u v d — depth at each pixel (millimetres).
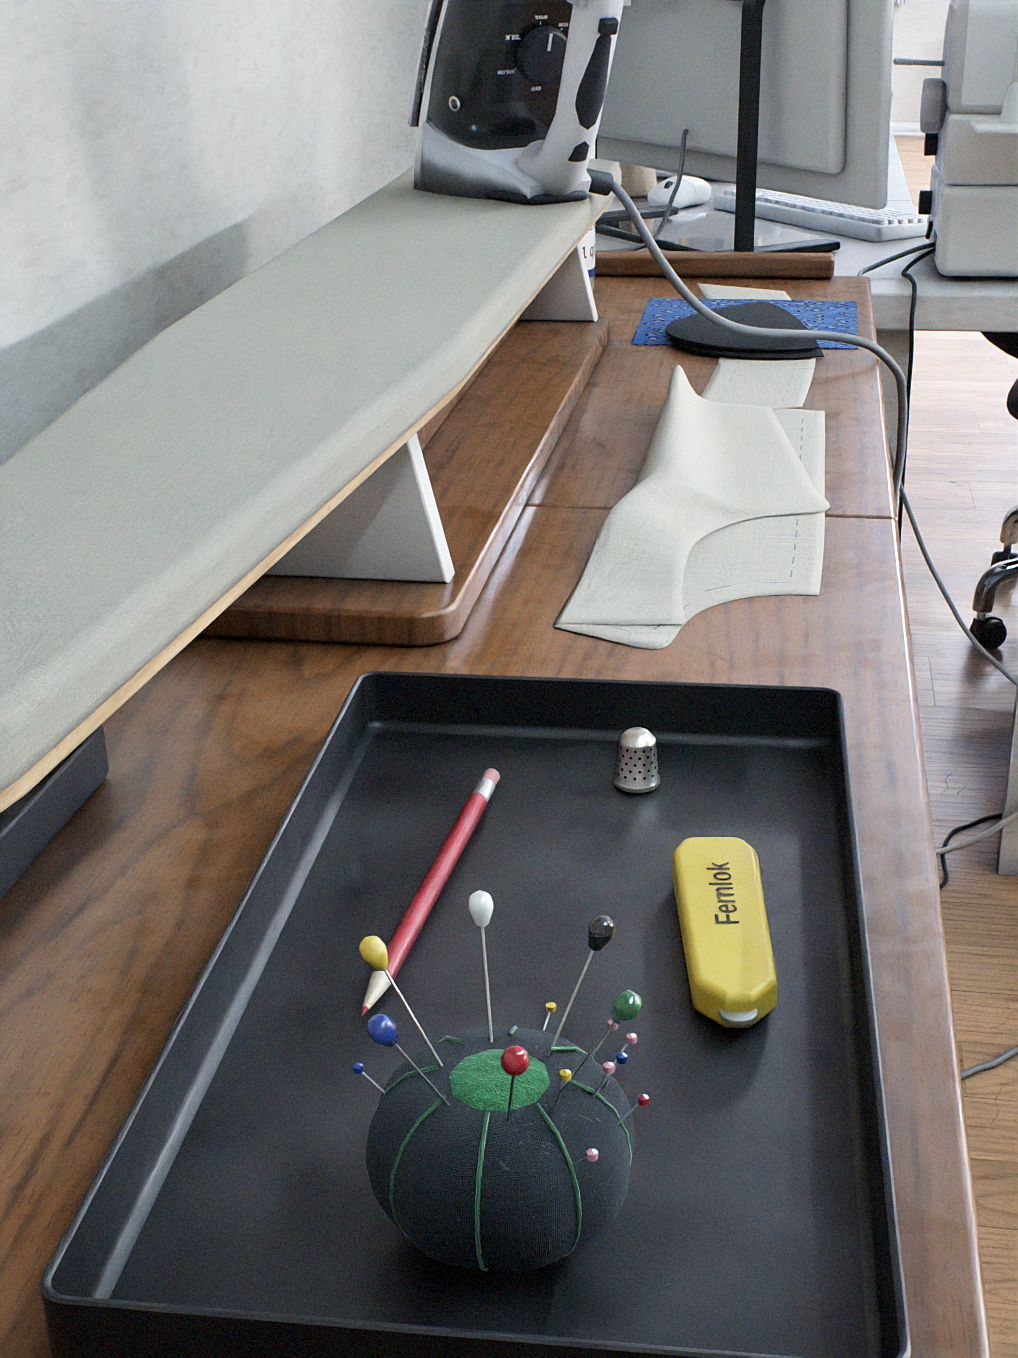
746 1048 516
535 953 565
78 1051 525
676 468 975
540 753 700
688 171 2143
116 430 668
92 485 603
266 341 804
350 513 829
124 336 1133
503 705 713
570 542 941
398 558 834
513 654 800
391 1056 515
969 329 1828
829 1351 407
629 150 2239
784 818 646
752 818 647
